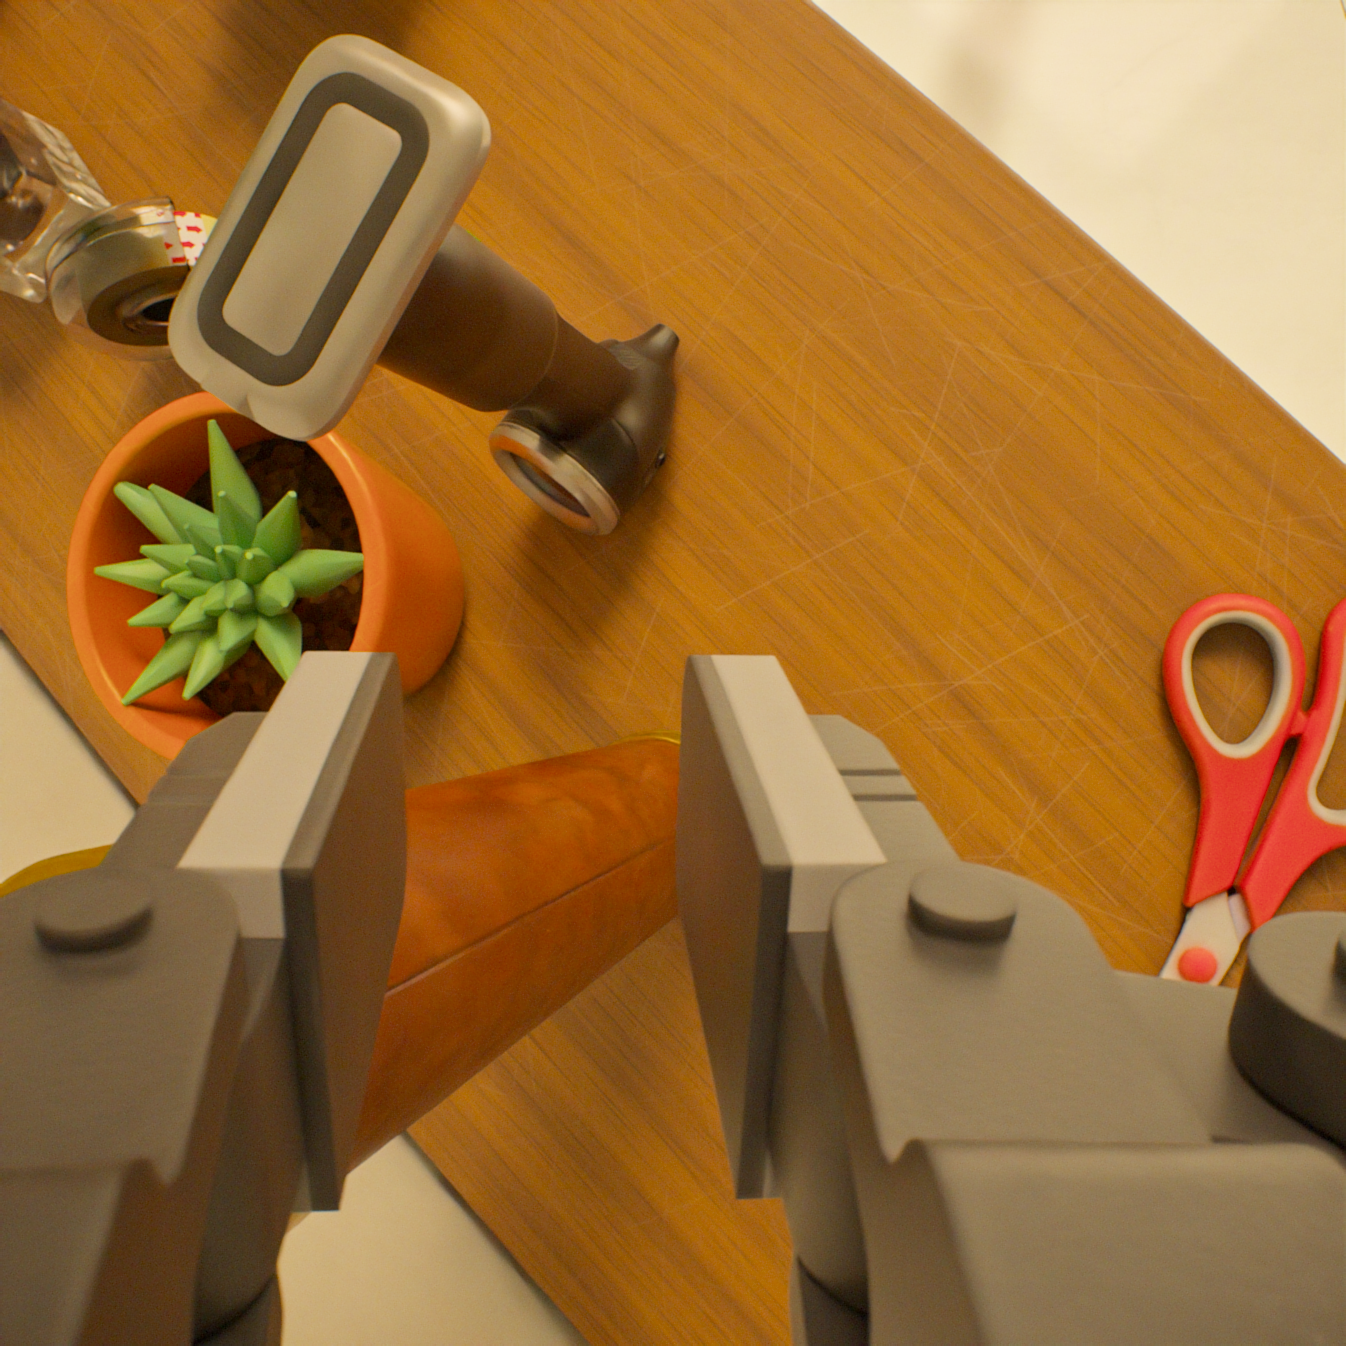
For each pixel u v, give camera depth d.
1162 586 0.350
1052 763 0.359
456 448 0.410
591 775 0.279
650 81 0.390
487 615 0.408
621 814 0.270
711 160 0.385
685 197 0.387
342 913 0.068
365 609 0.325
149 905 0.050
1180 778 0.350
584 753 0.310
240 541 0.337
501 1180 0.409
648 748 0.341
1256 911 0.335
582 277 0.397
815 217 0.376
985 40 1.051
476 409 0.293
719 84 0.384
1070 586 0.357
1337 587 0.337
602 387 0.335
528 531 0.403
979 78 1.053
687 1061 0.391
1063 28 1.033
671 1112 0.393
